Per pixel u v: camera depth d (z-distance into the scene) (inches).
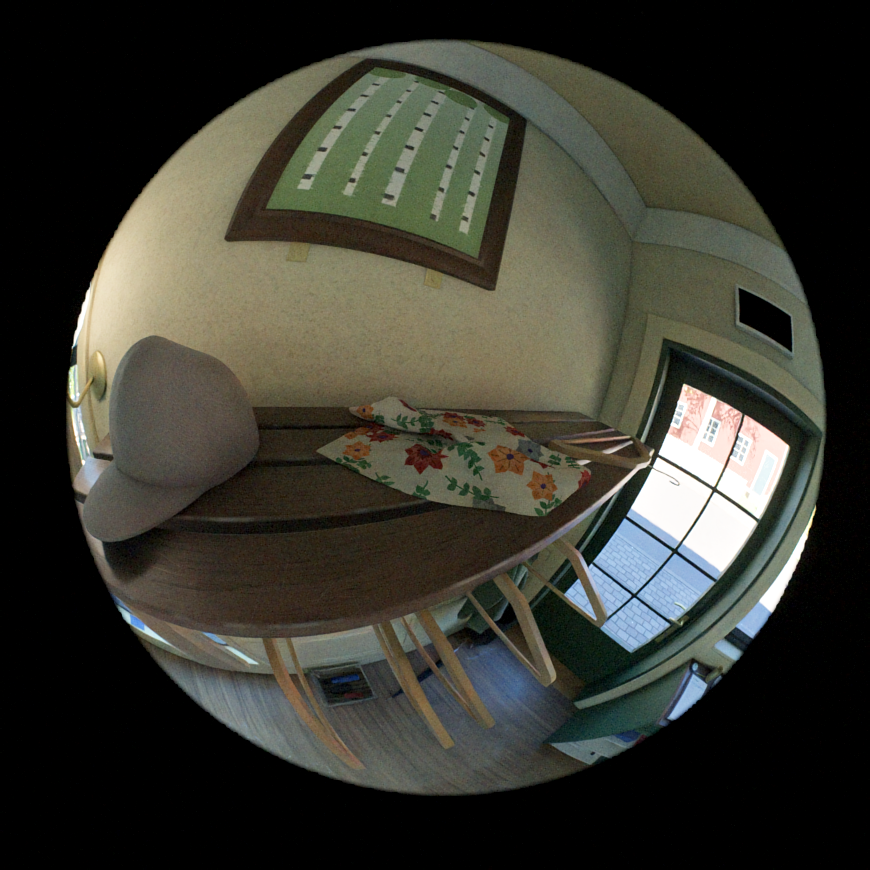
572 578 44.80
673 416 29.77
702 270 15.83
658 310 25.26
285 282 9.52
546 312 20.35
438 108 6.29
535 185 13.74
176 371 3.42
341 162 7.02
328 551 4.64
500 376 20.29
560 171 13.89
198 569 2.34
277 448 7.88
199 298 6.74
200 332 7.56
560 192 15.20
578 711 18.13
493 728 18.75
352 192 8.53
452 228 12.48
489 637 45.08
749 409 15.23
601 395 34.32
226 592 2.38
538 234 16.29
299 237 8.26
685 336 21.69
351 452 9.04
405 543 5.58
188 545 2.64
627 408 31.49
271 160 4.43
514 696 29.37
